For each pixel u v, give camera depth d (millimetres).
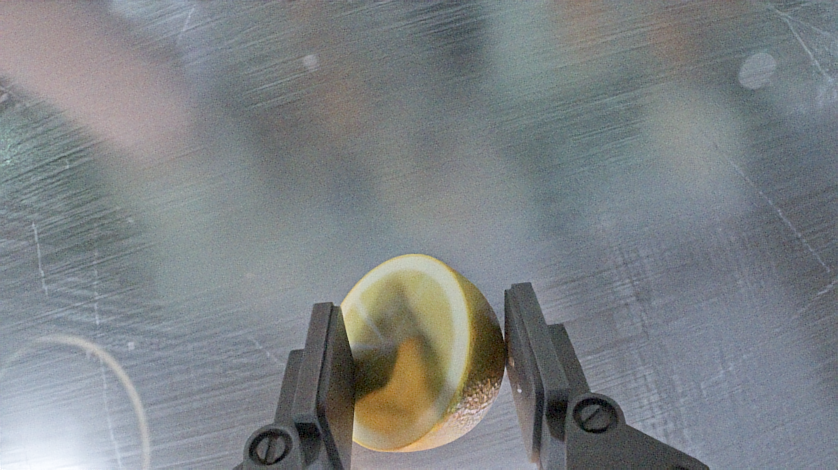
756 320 169
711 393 164
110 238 195
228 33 212
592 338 172
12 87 218
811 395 161
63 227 198
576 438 95
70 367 184
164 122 204
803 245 173
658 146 186
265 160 197
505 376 172
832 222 174
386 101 198
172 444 175
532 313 124
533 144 189
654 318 172
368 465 168
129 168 201
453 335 128
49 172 204
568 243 180
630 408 166
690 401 165
